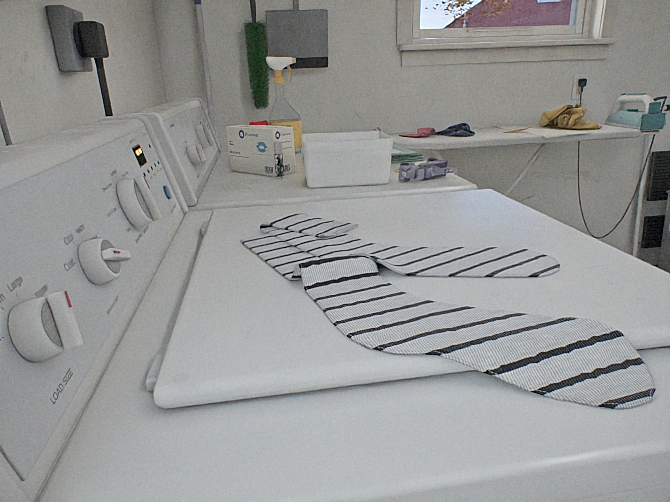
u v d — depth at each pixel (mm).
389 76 2107
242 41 1972
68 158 479
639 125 1937
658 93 2325
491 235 620
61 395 337
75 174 478
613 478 303
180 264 629
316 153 994
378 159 1010
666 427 316
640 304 428
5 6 745
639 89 2303
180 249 685
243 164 1214
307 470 293
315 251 569
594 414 330
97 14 1190
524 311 424
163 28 1913
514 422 325
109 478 292
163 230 707
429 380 373
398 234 638
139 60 1585
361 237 632
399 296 453
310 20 1907
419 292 468
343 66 2064
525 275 490
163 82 1964
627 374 360
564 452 299
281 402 355
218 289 493
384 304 439
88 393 375
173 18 1906
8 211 348
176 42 1936
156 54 1872
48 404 320
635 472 304
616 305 428
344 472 290
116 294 479
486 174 2329
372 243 598
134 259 557
